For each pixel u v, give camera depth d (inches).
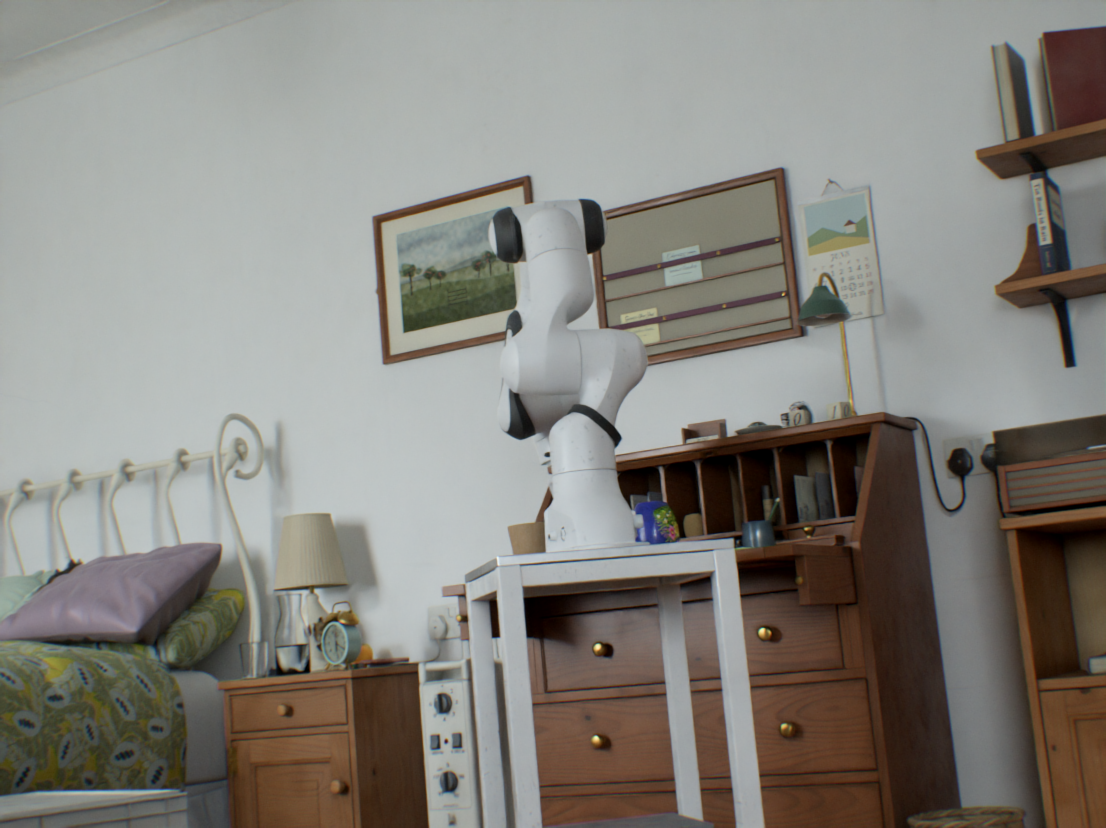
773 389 146.21
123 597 158.94
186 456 174.72
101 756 143.94
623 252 155.06
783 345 146.20
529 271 110.13
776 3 150.38
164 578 161.86
